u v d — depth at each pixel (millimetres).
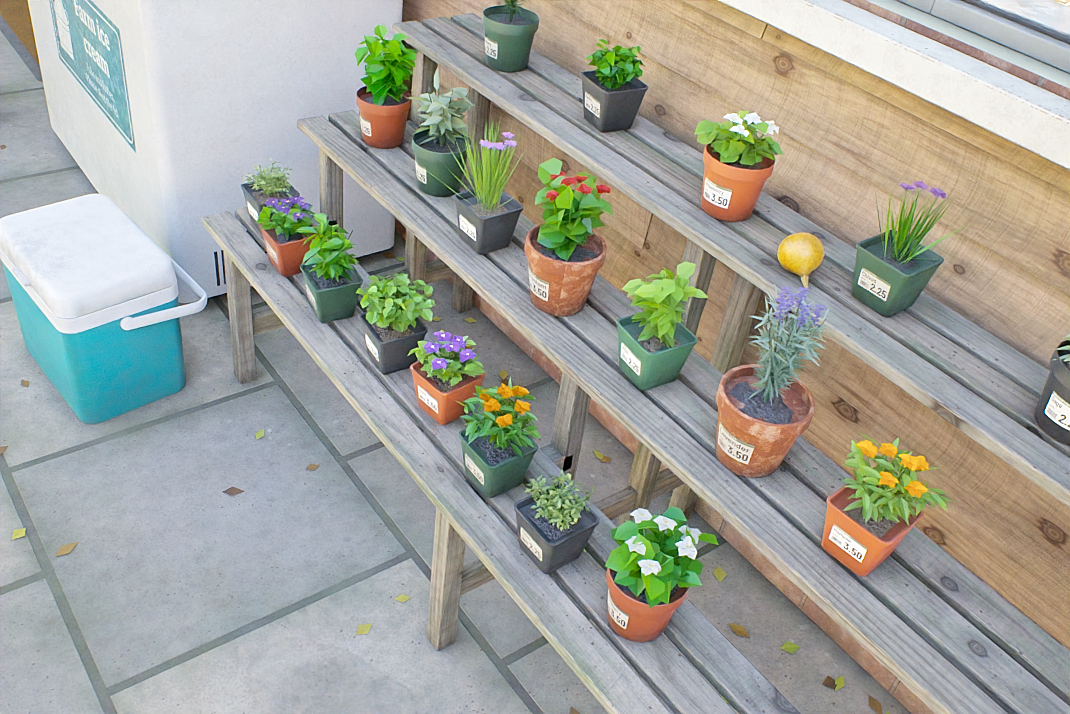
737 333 1777
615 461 2215
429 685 1713
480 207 1739
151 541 1887
